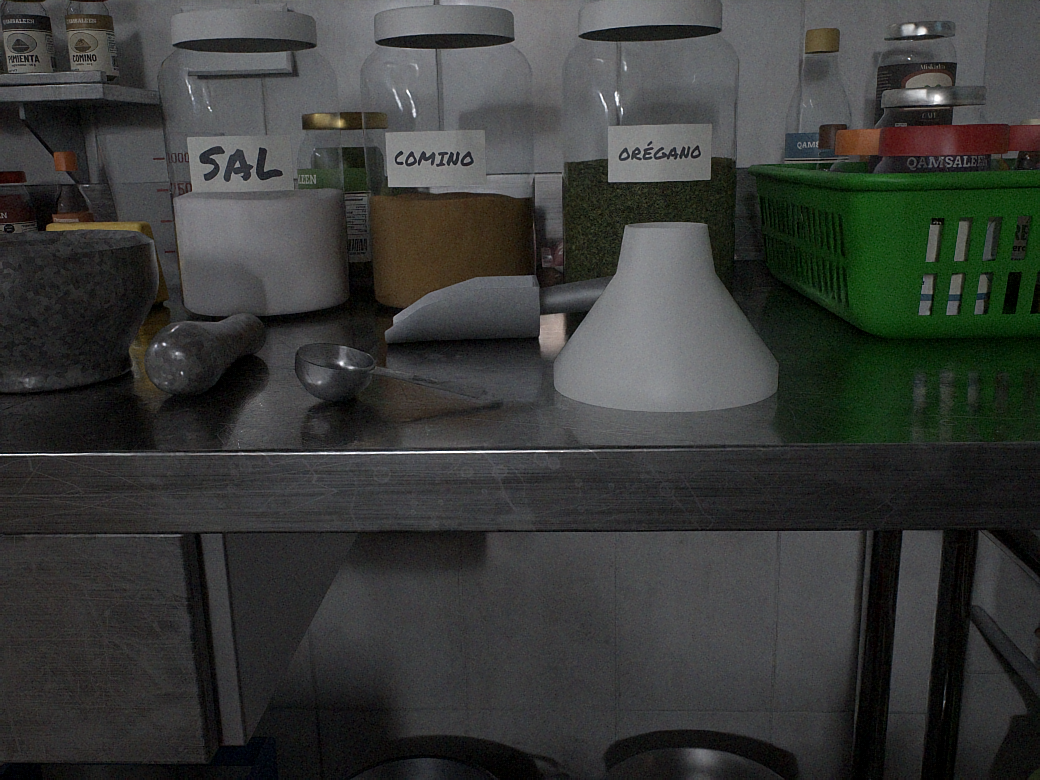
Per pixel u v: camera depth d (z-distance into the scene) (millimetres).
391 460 423
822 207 664
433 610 1244
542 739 1282
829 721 1255
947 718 1259
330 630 1258
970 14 1039
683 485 419
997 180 564
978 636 1324
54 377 539
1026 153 1166
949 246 585
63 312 517
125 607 463
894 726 1253
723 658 1241
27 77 964
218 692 490
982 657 1331
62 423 476
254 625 512
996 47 1138
